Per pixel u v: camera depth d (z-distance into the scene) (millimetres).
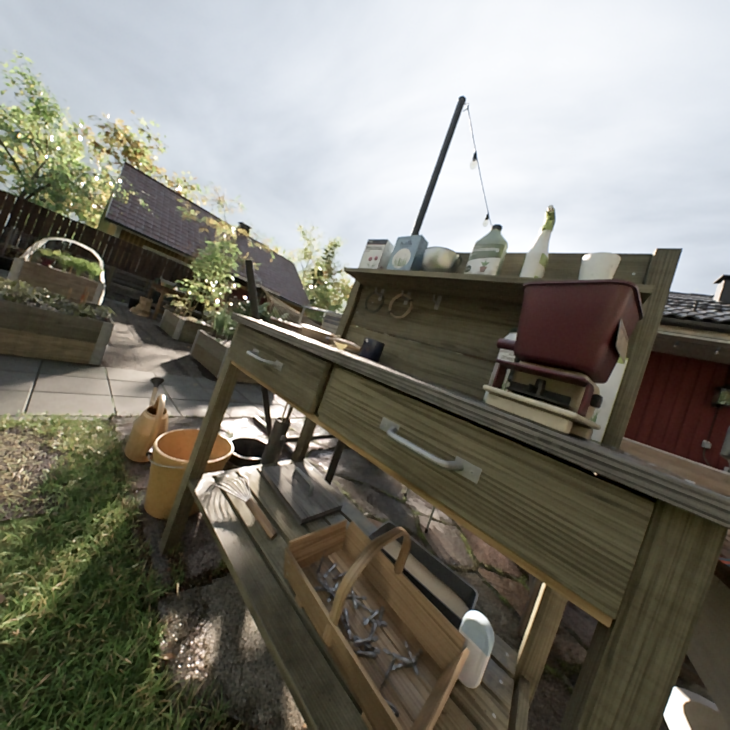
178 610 683
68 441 1127
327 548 687
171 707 516
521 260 805
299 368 575
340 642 440
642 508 230
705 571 210
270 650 468
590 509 250
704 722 369
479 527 303
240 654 638
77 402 1480
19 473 897
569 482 264
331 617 463
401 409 400
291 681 427
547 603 577
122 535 814
